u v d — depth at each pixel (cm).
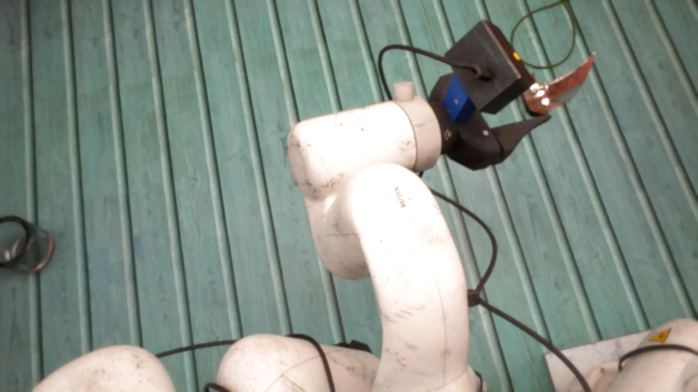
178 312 89.5
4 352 88.0
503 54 42.4
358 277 46.9
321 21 106.4
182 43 105.5
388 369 38.0
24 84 103.3
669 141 97.1
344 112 46.9
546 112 56.2
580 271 90.2
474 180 95.6
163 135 99.5
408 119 47.0
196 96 101.8
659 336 58.1
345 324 88.3
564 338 87.0
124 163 97.9
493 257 43.6
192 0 108.5
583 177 95.3
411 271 36.6
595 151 96.8
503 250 91.6
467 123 50.8
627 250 91.2
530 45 103.8
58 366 87.2
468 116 49.8
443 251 38.1
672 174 95.2
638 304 88.4
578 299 88.8
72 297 90.6
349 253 41.7
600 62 102.3
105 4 108.6
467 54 44.6
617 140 97.4
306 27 106.0
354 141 44.5
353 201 38.3
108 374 39.9
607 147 97.0
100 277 91.5
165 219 94.5
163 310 89.6
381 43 104.6
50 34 106.7
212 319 89.0
